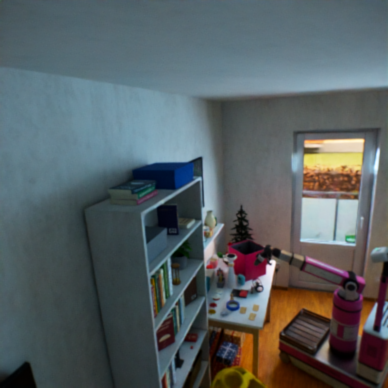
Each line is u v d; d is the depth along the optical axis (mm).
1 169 949
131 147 1693
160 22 640
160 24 653
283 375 2547
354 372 2228
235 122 3523
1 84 932
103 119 1441
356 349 2454
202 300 2092
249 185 3663
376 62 1261
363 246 3461
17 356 1023
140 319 1365
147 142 1867
